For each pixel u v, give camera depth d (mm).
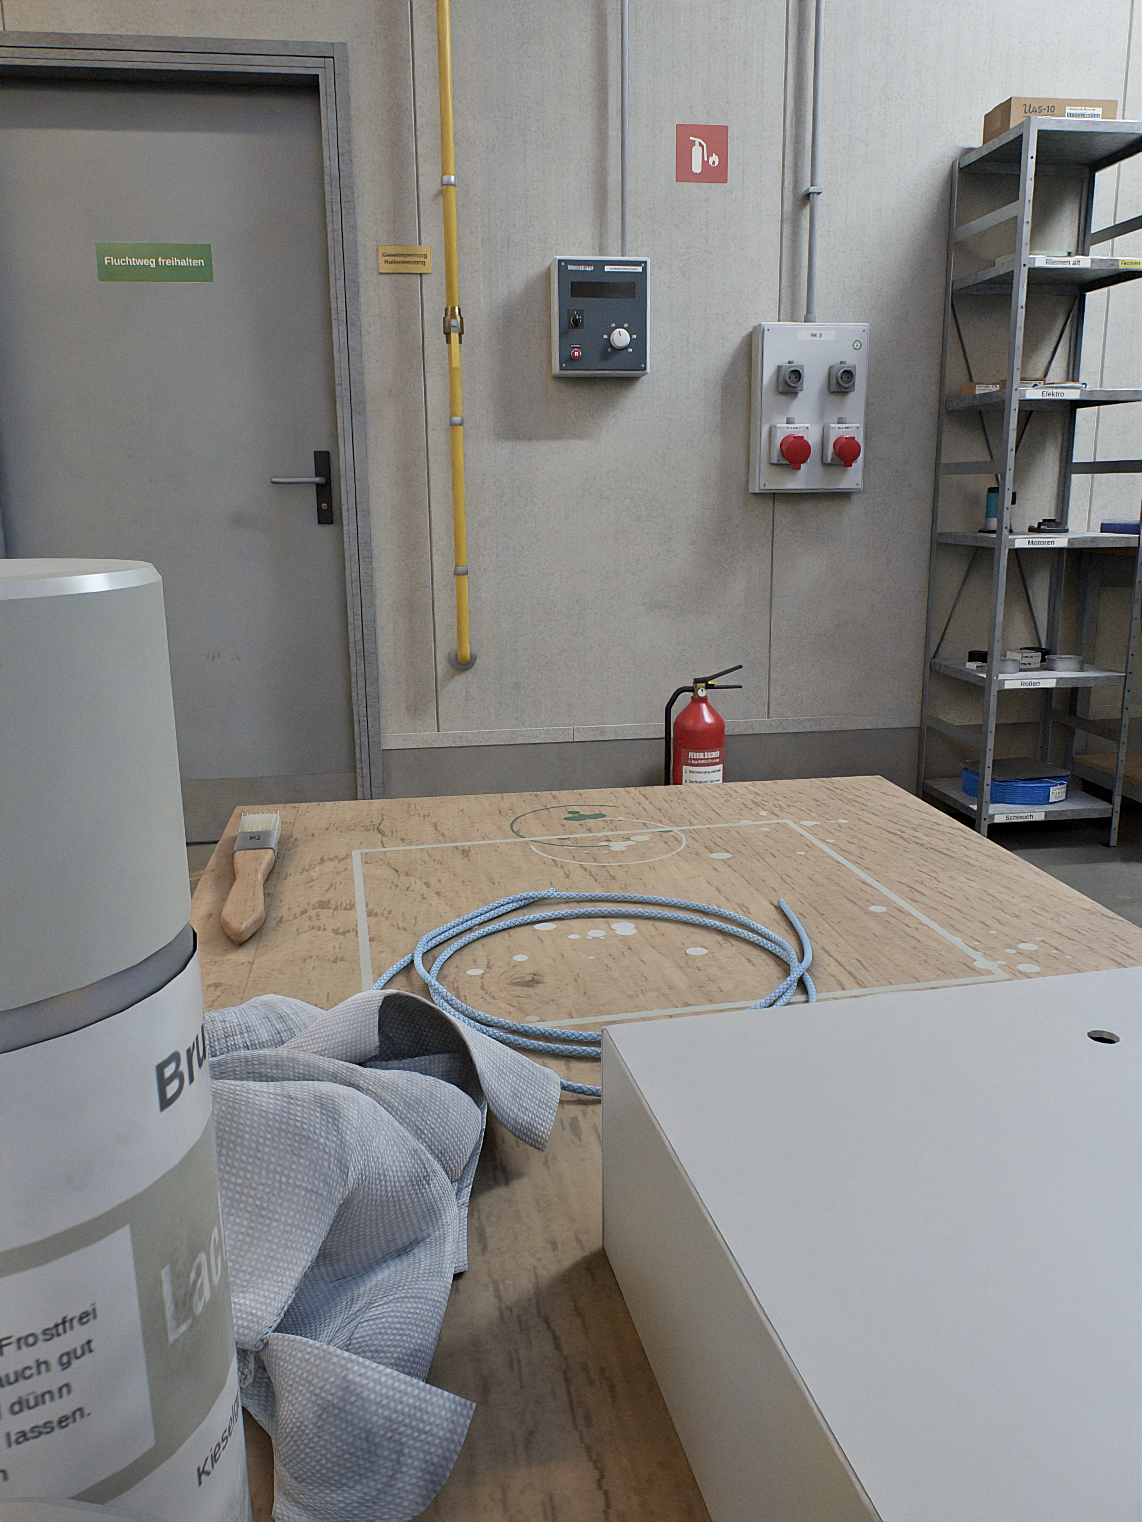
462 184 3088
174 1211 168
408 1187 304
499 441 3252
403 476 3236
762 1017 328
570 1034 466
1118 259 2965
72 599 143
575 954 556
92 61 2887
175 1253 169
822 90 3164
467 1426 252
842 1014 330
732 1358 228
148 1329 165
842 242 3264
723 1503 239
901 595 3525
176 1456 173
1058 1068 297
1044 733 3688
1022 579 3567
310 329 3193
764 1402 211
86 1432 160
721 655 3486
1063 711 3689
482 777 3464
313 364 3215
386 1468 243
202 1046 178
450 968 541
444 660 3369
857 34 3145
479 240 3125
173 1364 171
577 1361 295
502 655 3390
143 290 3110
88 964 151
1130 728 3740
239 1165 286
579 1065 448
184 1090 170
